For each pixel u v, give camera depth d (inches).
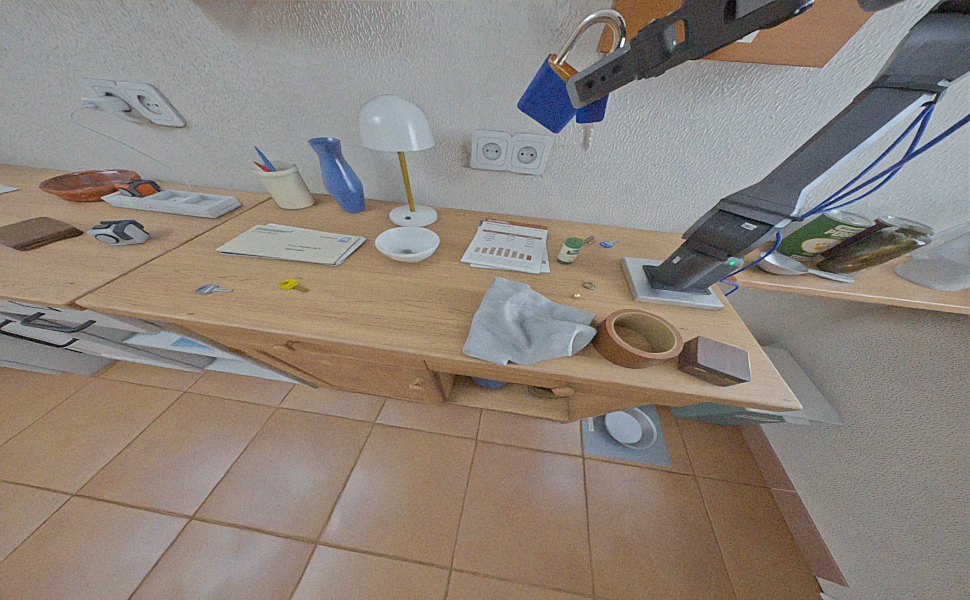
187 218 22.68
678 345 12.39
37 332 28.84
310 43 16.25
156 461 34.21
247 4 15.12
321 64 17.12
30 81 20.95
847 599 27.04
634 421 40.93
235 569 27.75
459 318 15.11
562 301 16.59
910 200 19.10
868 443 28.06
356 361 21.15
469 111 18.25
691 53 4.84
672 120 16.99
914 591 23.42
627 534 31.41
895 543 24.97
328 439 37.12
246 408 39.57
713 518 32.94
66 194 22.61
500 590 27.65
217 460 34.63
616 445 38.39
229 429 37.38
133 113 21.66
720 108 16.10
